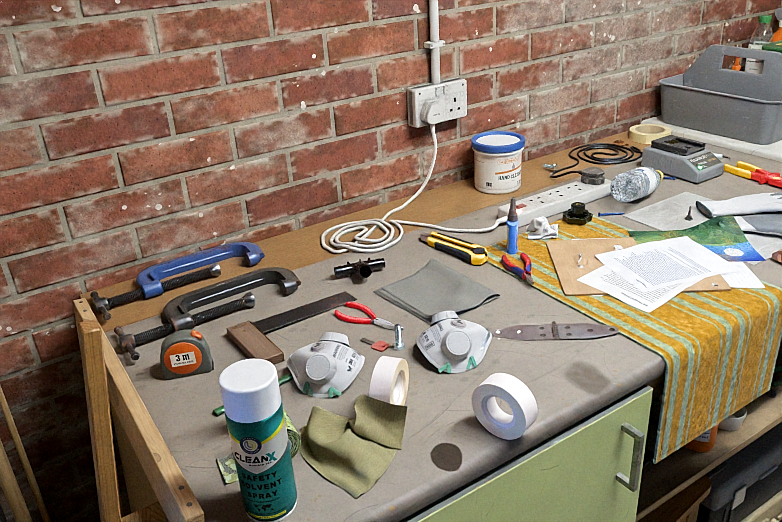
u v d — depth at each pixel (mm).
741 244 1342
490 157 1615
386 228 1496
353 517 800
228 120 1371
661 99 2003
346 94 1494
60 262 1289
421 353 1085
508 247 1357
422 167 1679
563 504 1007
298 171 1496
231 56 1330
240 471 771
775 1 2223
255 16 1327
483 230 1458
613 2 1832
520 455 924
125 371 1025
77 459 1446
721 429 1400
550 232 1405
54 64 1171
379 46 1497
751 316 1133
